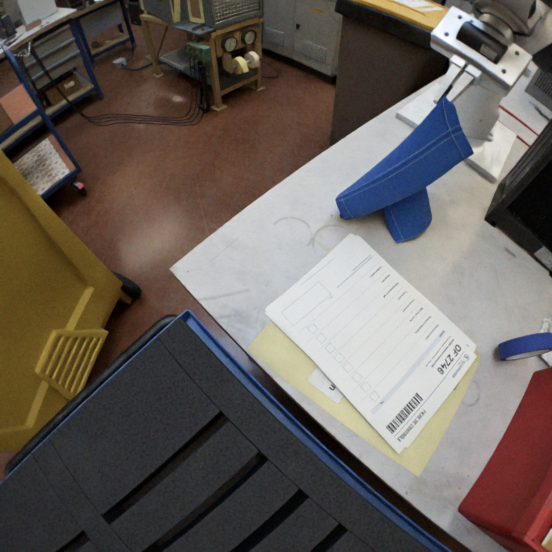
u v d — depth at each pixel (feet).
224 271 1.576
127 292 4.144
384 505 0.970
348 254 1.614
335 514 0.774
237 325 1.455
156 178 5.490
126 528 0.723
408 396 1.299
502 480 0.950
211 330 4.264
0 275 1.905
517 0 0.557
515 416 1.216
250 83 6.995
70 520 0.708
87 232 4.955
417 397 1.295
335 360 1.374
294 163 5.675
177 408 0.911
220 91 6.073
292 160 5.710
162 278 4.592
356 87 4.339
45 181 4.635
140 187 5.395
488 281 1.581
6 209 1.801
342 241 1.653
